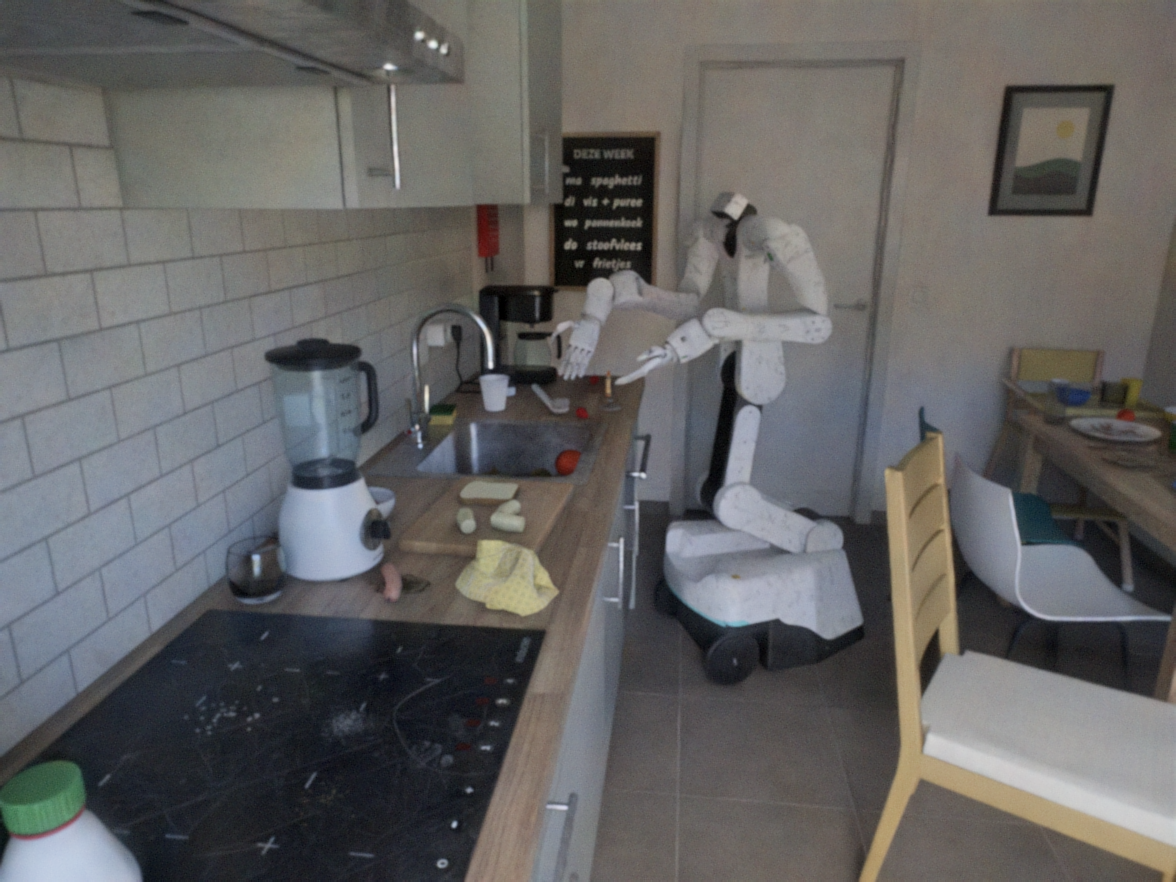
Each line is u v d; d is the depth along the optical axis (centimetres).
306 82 93.5
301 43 73.5
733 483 266.1
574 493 175.7
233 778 88.2
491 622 122.1
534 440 229.6
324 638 116.3
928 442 184.7
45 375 96.8
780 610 261.7
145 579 116.4
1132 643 293.4
